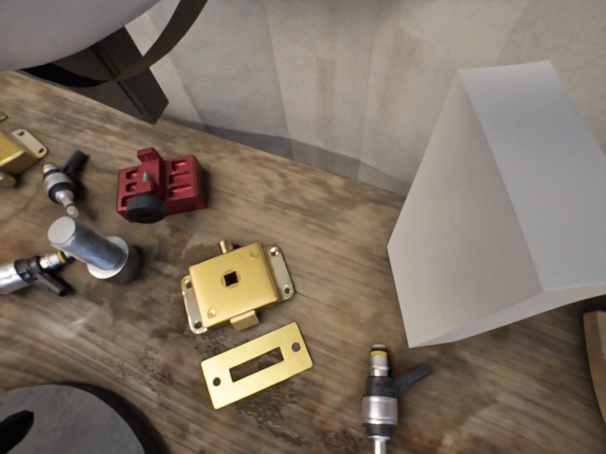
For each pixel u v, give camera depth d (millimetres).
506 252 87
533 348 208
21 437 207
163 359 219
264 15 217
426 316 167
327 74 243
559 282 74
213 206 261
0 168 273
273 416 202
